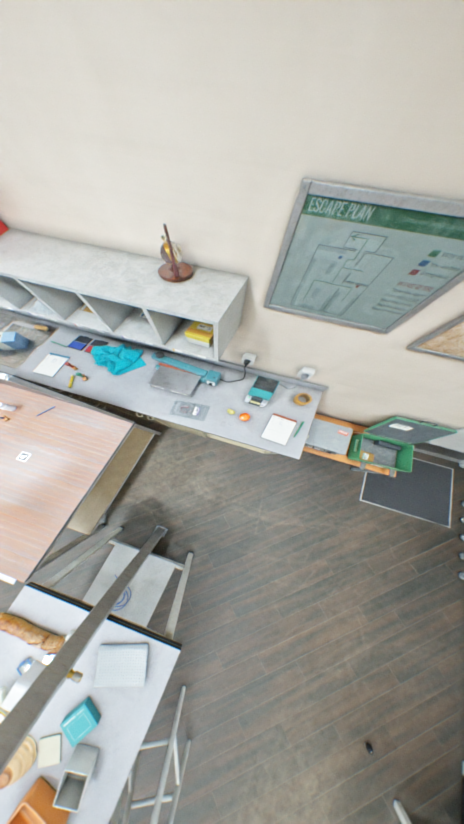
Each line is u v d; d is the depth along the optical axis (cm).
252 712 127.7
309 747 122.4
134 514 170.1
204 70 29.7
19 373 121.0
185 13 26.2
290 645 139.6
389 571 155.8
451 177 32.5
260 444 105.2
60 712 72.5
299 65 27.3
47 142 43.4
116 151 41.5
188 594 150.0
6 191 56.9
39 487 113.4
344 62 26.2
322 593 150.6
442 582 153.4
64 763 68.1
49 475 115.9
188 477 181.6
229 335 73.7
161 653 78.5
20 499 111.0
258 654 137.9
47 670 56.5
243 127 33.7
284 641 140.4
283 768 119.3
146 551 126.7
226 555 159.3
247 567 156.4
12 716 46.7
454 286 47.2
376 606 147.8
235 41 27.0
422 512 171.3
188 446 192.3
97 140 40.7
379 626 143.6
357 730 125.1
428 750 122.1
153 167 42.3
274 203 42.2
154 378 113.4
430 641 140.7
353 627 143.4
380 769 119.3
